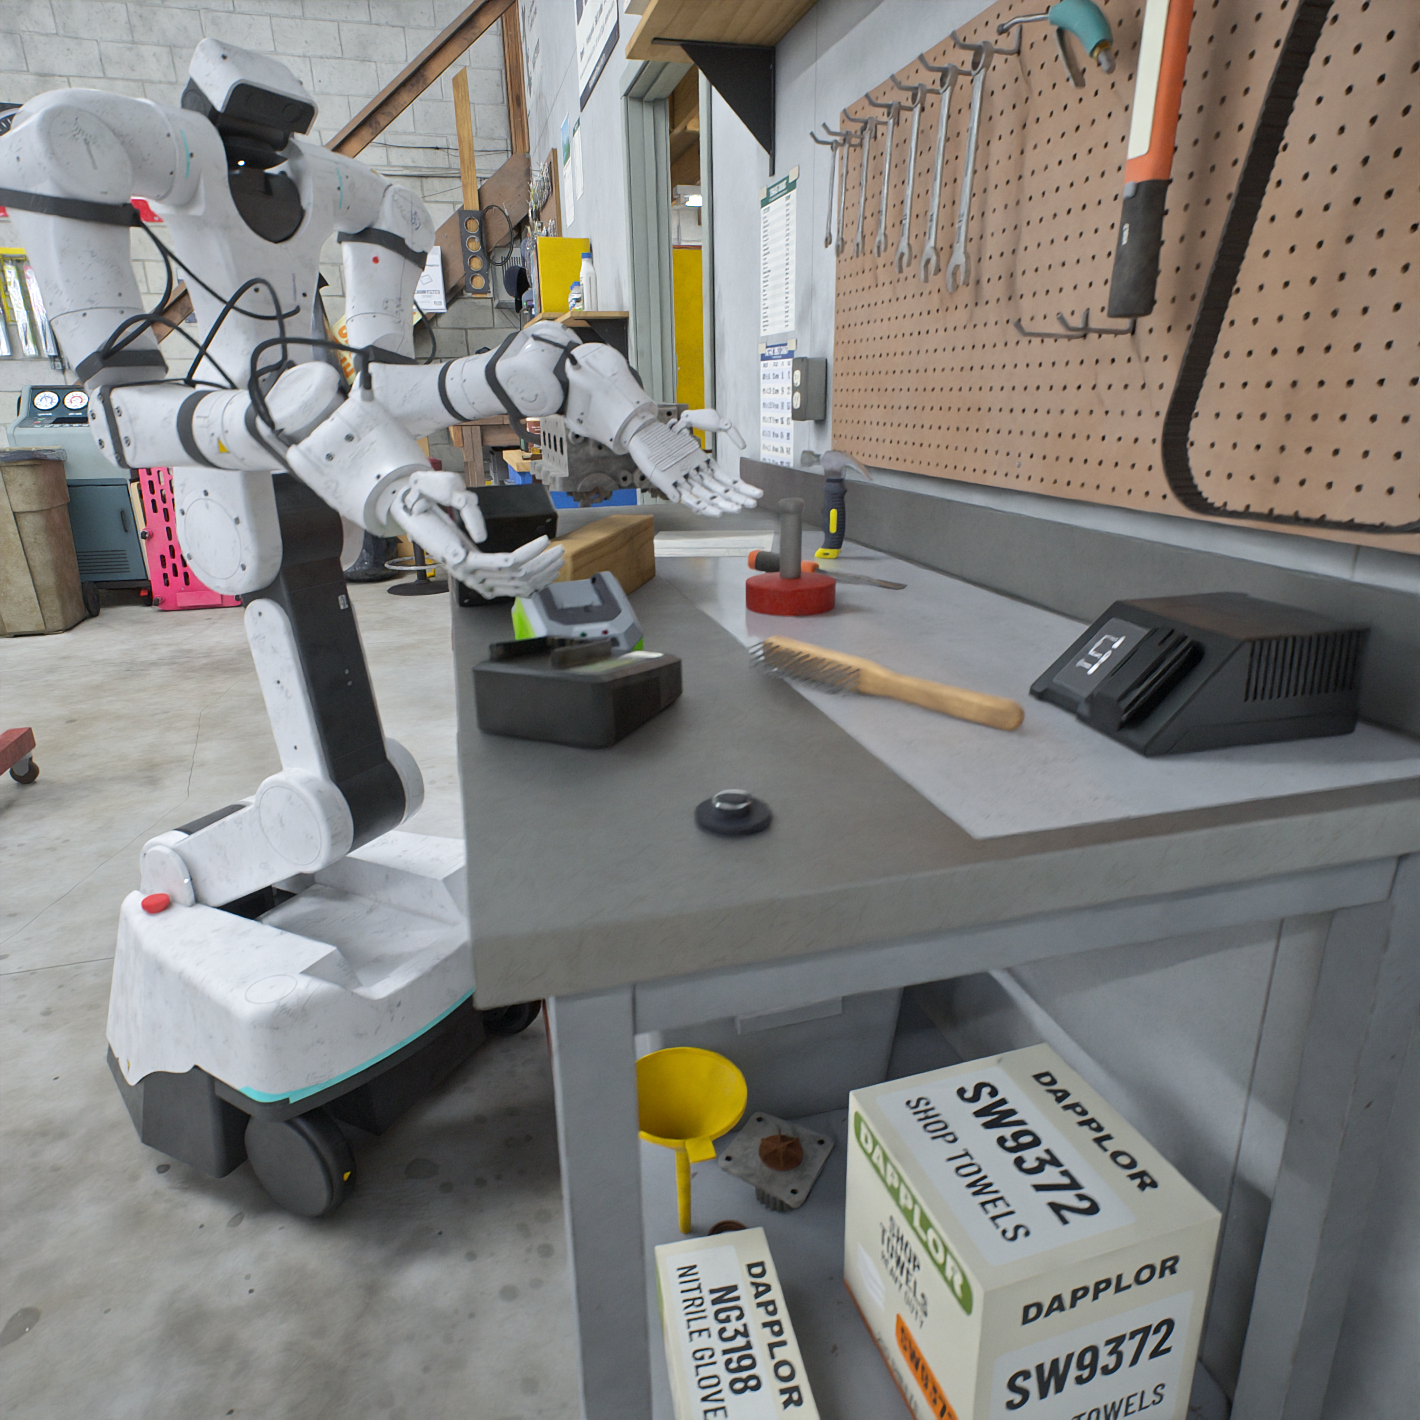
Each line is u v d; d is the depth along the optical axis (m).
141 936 1.468
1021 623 1.055
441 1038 1.585
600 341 3.940
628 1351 0.617
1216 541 0.902
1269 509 0.814
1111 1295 0.825
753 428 2.201
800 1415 0.864
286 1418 1.145
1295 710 0.689
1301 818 0.585
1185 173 0.868
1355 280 0.721
